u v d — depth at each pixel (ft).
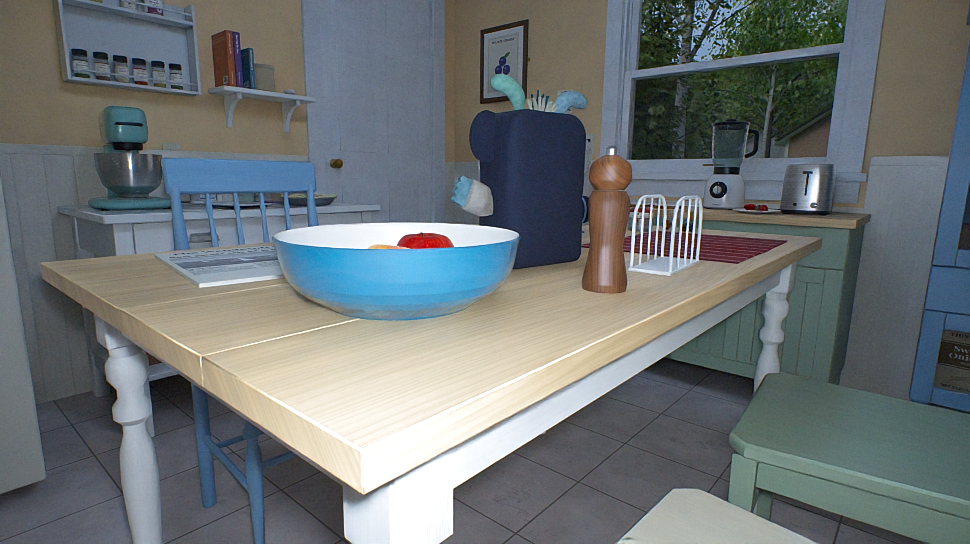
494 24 10.439
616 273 2.051
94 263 2.595
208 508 4.574
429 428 0.978
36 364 6.526
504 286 2.166
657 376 7.756
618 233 2.036
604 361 1.498
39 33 6.166
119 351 2.659
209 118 7.694
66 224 6.572
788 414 3.226
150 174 5.910
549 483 5.009
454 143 11.570
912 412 3.275
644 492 4.883
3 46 5.949
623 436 5.939
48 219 6.433
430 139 11.088
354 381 1.149
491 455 1.474
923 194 6.449
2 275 4.336
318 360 1.276
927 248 6.482
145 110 7.073
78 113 6.536
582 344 1.423
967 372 5.451
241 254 2.835
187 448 5.568
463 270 1.521
